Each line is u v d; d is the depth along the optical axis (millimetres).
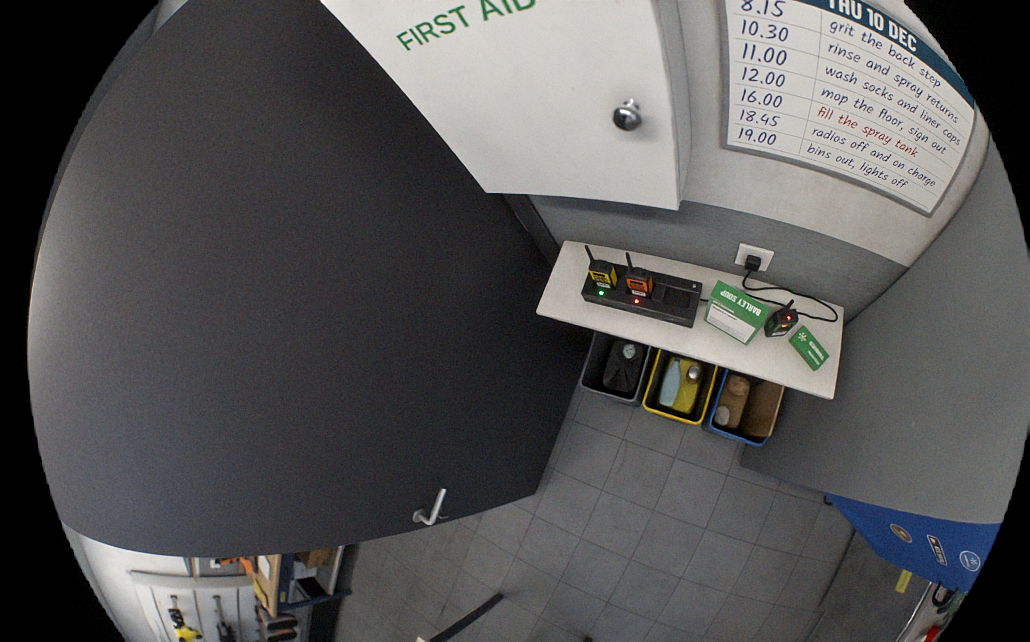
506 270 965
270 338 422
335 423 570
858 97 184
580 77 274
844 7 86
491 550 1737
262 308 399
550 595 1524
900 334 361
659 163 356
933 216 222
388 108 476
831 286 568
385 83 446
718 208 563
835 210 388
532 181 504
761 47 218
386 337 644
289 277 429
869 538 402
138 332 219
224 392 360
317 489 547
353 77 390
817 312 631
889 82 125
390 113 484
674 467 1520
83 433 115
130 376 210
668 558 1374
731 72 277
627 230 794
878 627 368
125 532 155
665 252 815
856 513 416
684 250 765
